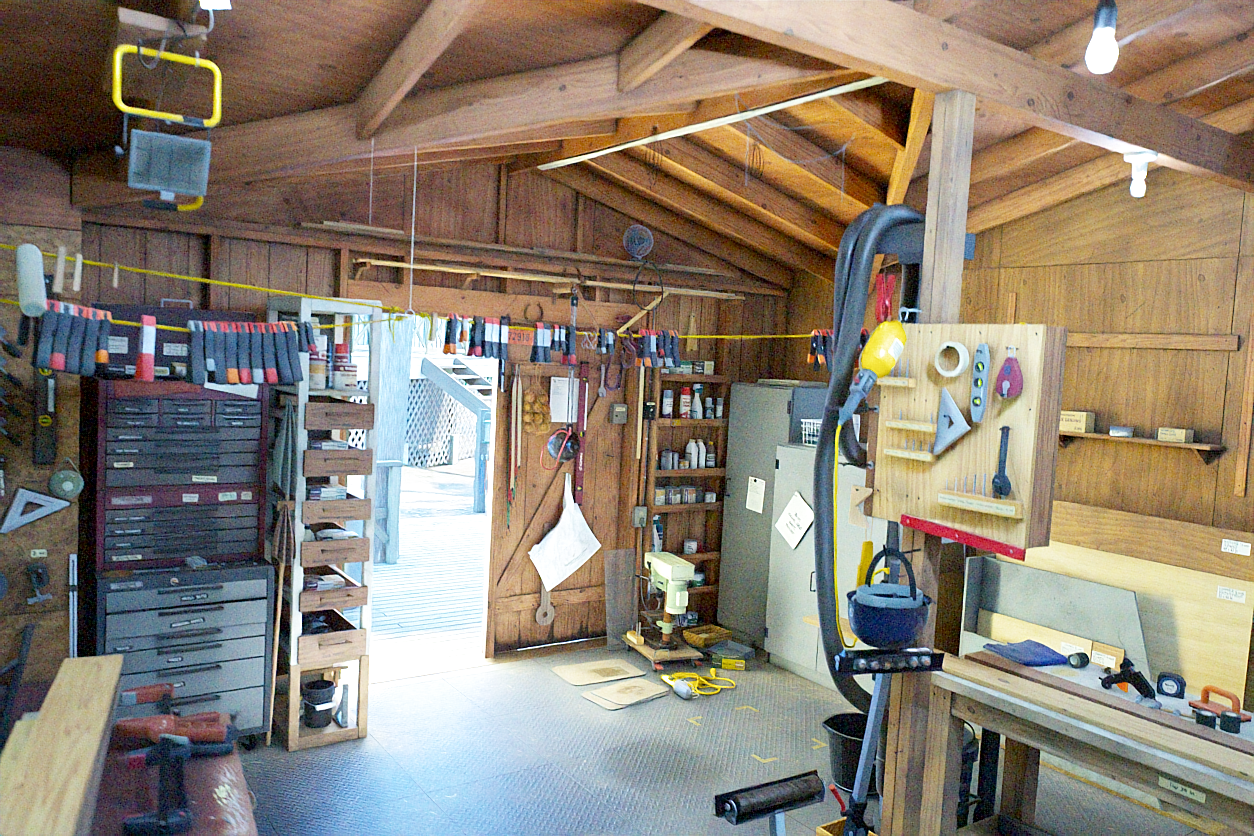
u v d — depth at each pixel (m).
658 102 3.151
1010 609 4.808
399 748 4.338
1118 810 4.100
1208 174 3.912
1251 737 2.698
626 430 6.060
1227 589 4.074
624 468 6.077
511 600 5.721
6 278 3.477
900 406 3.063
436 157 4.541
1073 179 4.616
